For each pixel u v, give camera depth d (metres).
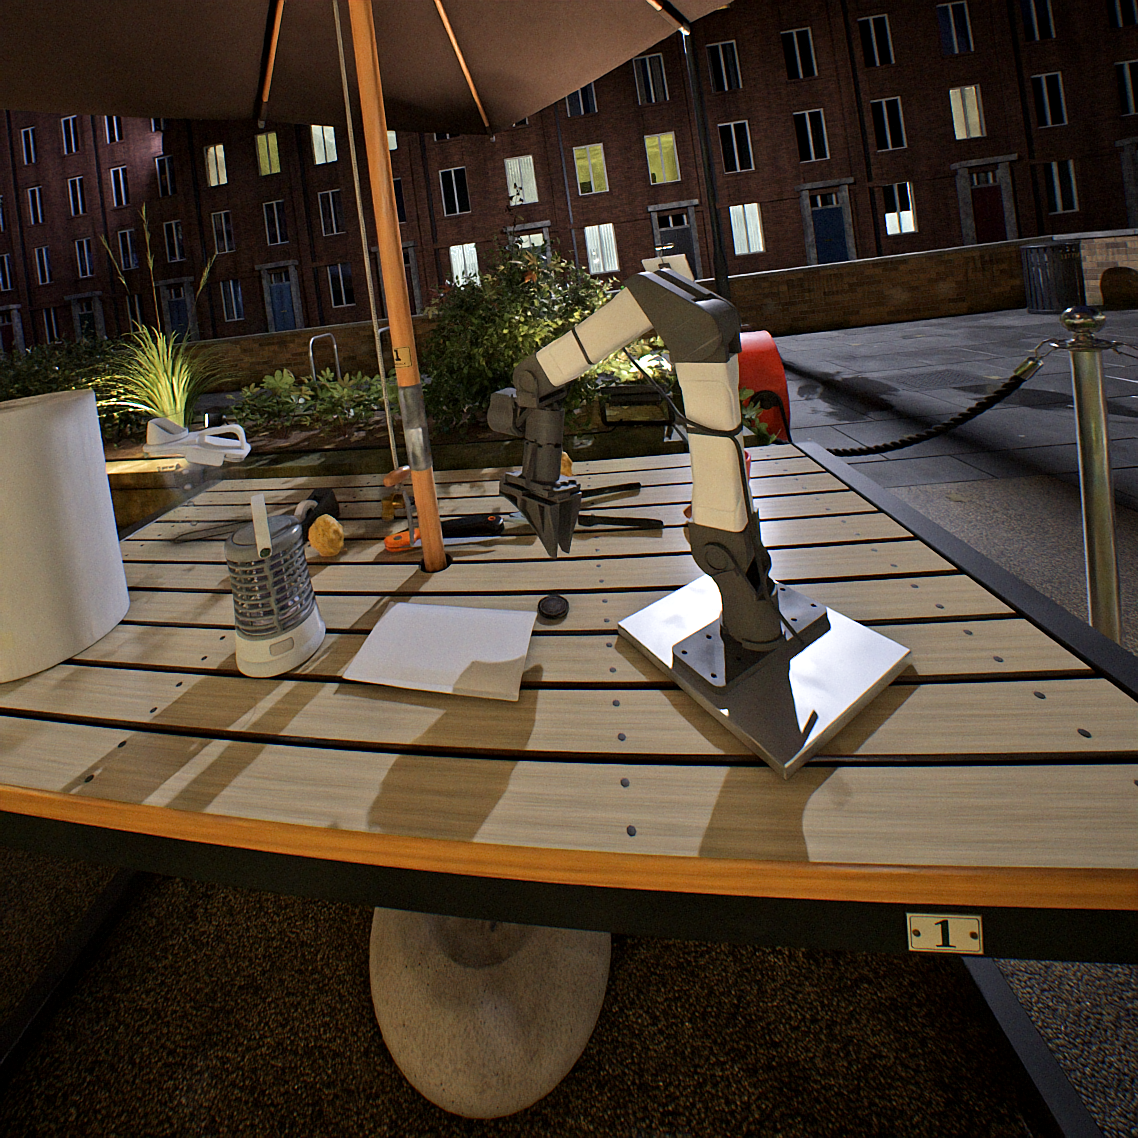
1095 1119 0.530
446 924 0.765
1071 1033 0.597
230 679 0.585
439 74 1.713
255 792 0.435
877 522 0.733
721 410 0.515
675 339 0.522
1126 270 4.933
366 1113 0.619
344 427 2.007
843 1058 0.612
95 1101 0.649
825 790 0.374
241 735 0.503
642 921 0.352
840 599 0.586
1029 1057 0.561
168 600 0.775
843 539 0.705
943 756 0.384
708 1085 0.608
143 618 0.731
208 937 0.839
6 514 0.621
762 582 0.501
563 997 0.669
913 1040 0.617
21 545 0.627
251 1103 0.637
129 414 2.204
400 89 1.710
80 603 0.670
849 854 0.328
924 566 0.617
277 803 0.423
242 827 0.408
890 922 0.320
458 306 1.817
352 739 0.483
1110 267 5.093
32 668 0.622
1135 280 4.861
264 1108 0.631
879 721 0.423
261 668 0.580
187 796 0.436
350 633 0.659
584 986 0.683
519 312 1.654
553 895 0.364
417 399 0.790
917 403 3.114
